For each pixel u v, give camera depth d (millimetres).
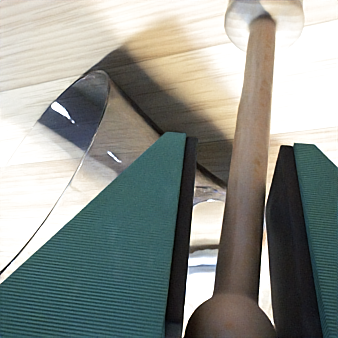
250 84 92
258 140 79
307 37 141
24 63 177
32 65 177
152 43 156
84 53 166
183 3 143
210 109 171
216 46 151
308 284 51
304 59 147
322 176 63
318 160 65
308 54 145
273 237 68
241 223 67
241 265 62
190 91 167
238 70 156
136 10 149
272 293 66
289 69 151
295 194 61
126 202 59
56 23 160
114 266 51
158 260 52
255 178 73
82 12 154
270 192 74
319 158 66
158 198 59
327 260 51
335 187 61
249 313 55
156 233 55
